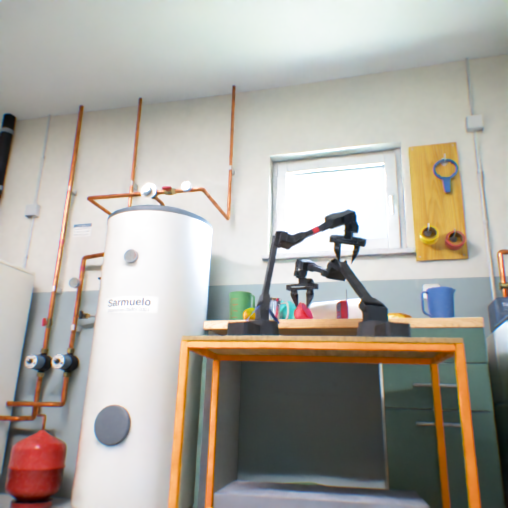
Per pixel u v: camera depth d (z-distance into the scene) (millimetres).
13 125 3733
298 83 3268
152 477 2169
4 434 2890
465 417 1429
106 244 2610
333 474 2522
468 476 1383
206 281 2640
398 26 2775
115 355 2316
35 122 3754
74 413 2973
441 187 2806
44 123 3728
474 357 1968
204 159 3284
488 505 1812
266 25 2792
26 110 3675
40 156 3642
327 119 3140
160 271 2429
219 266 3024
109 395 2264
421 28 2786
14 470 2529
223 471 2418
